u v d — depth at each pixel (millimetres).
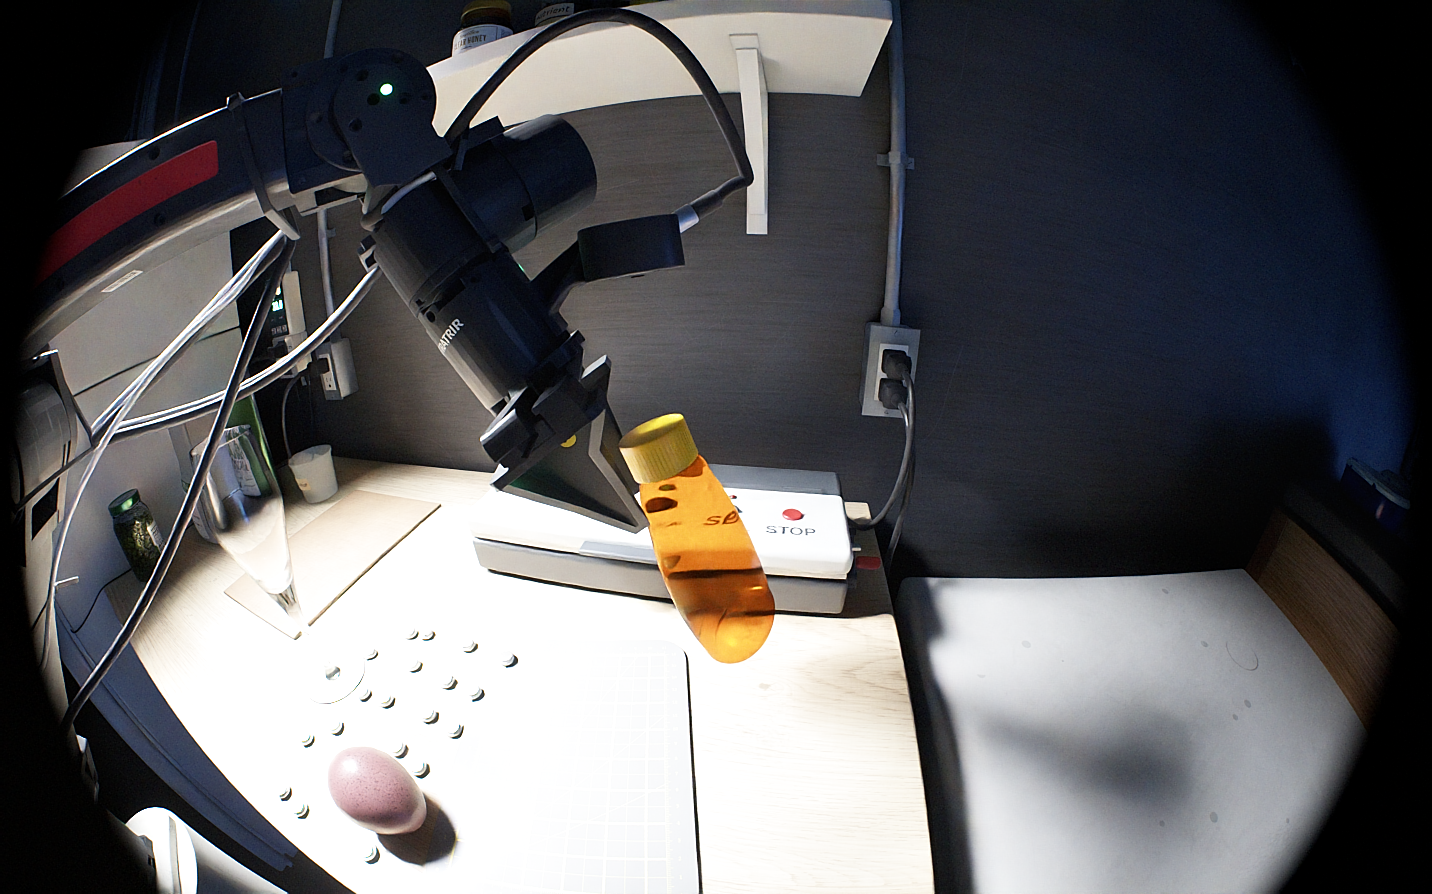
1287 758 143
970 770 290
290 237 143
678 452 242
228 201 90
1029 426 534
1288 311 332
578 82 362
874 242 478
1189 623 374
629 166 480
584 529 410
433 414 676
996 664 392
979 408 538
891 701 318
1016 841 221
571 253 199
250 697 244
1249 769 167
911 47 361
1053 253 435
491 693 315
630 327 569
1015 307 475
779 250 501
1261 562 415
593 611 418
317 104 97
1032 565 622
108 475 299
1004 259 454
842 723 304
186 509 123
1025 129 376
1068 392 503
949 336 508
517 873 186
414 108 124
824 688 336
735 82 389
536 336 194
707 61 333
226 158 80
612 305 559
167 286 385
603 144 470
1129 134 332
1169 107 288
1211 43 192
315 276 597
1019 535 604
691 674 353
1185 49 225
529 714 302
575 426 175
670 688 335
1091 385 491
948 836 250
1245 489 480
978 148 402
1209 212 334
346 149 116
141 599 97
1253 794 142
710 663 364
